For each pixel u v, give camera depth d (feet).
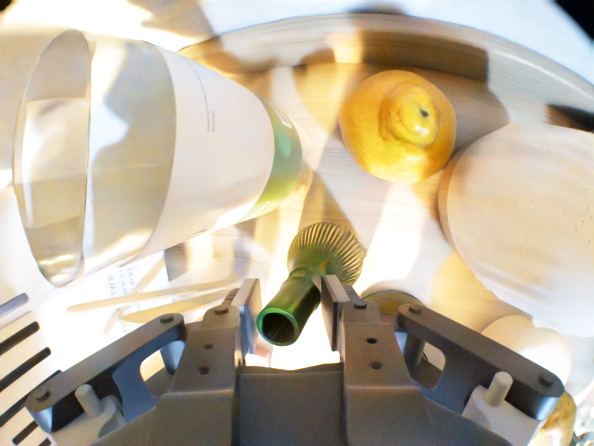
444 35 0.206
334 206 0.584
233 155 0.240
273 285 0.739
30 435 0.319
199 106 0.170
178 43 0.340
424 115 0.239
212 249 0.762
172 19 0.241
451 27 0.189
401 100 0.240
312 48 0.352
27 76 0.194
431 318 0.226
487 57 0.208
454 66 0.294
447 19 0.184
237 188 0.286
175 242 0.278
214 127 0.196
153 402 0.216
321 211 0.601
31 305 0.354
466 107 0.359
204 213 0.261
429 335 0.208
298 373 0.174
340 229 0.547
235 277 0.776
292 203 0.617
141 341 0.212
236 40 0.328
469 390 0.166
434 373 0.235
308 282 0.402
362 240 0.595
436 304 0.587
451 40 0.209
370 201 0.548
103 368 0.168
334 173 0.549
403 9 0.201
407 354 0.244
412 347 0.240
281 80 0.478
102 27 0.185
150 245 0.221
